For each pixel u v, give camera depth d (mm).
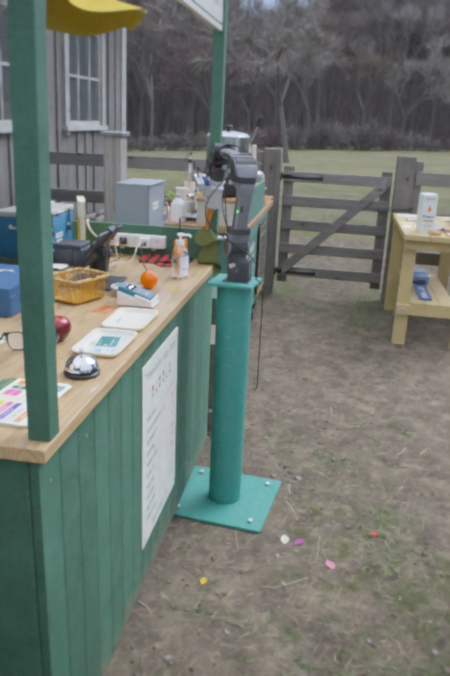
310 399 3766
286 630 2037
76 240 2675
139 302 2101
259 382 3977
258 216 4238
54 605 1365
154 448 2097
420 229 4558
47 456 1210
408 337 4961
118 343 1754
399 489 2869
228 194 3800
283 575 2289
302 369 4218
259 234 4566
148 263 2737
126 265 2683
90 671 1651
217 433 2595
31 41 1006
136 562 2019
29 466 1229
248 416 3514
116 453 1708
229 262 2412
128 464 1831
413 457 3155
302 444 3235
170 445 2329
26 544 1280
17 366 1576
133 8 3808
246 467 2997
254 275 4632
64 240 2662
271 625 2055
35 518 1263
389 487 2882
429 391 3958
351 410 3646
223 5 2497
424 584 2271
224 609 2115
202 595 2173
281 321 5208
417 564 2375
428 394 3913
